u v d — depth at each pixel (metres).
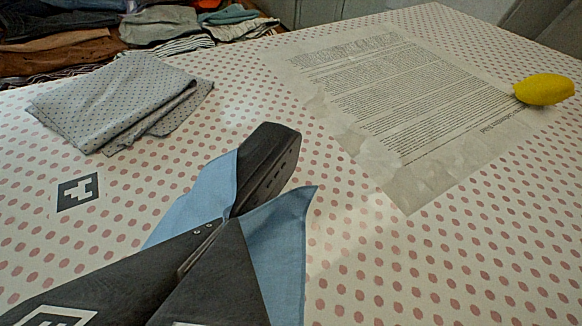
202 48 0.685
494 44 0.537
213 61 0.434
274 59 0.448
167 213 0.212
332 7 1.722
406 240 0.236
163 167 0.278
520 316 0.199
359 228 0.242
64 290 0.069
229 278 0.079
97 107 0.315
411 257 0.225
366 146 0.315
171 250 0.096
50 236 0.222
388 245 0.232
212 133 0.317
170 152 0.293
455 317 0.196
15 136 0.298
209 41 0.719
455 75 0.442
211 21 0.741
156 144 0.300
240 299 0.069
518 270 0.222
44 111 0.307
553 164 0.311
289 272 0.211
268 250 0.222
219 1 0.861
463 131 0.343
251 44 0.483
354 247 0.229
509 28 0.961
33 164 0.272
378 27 0.567
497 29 0.594
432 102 0.385
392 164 0.297
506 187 0.283
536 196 0.277
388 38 0.530
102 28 0.782
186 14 0.829
